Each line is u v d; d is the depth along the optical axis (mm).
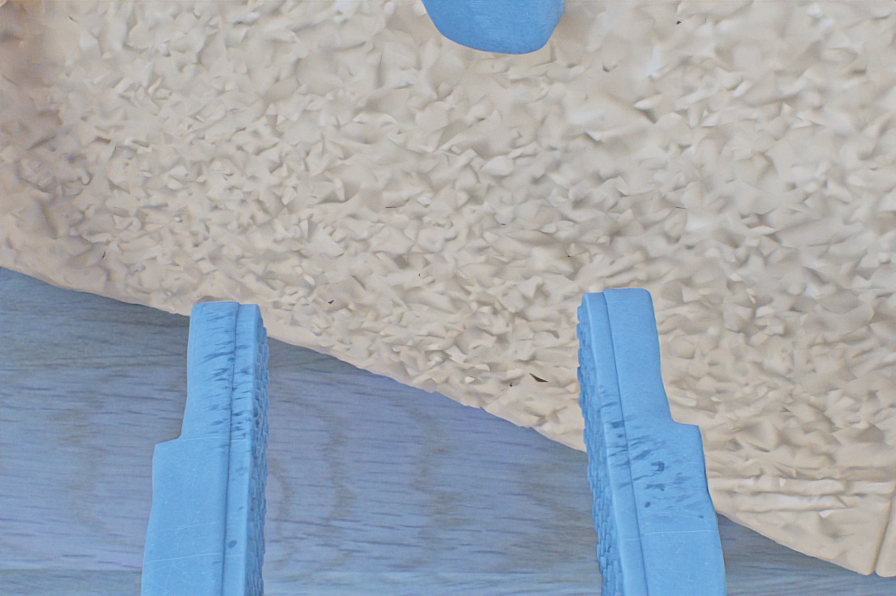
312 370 538
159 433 528
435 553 515
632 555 292
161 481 303
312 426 530
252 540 302
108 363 537
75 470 522
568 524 520
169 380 535
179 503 300
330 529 517
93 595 507
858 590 514
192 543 293
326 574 511
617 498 299
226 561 292
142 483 521
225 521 297
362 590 510
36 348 538
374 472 525
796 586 514
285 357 539
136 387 534
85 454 524
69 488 520
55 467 522
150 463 524
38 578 508
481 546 516
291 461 525
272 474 523
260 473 321
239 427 311
